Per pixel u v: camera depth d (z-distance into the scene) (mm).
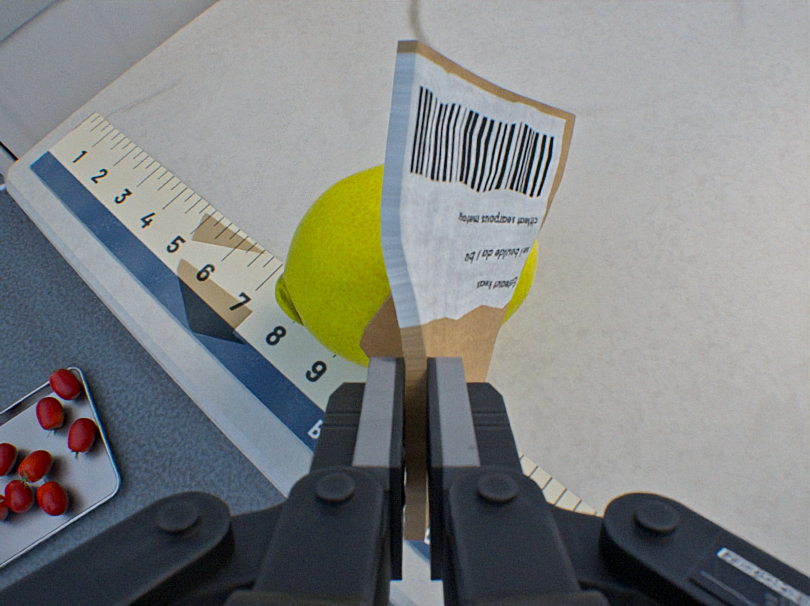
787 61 278
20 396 1214
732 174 251
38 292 1341
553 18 313
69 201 296
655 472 198
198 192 287
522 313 233
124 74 342
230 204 280
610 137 269
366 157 282
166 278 263
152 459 1109
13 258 1404
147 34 403
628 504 68
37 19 338
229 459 1089
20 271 1380
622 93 280
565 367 221
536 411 214
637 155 262
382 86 304
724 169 252
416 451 106
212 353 242
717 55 285
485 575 59
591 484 200
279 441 222
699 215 243
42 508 1040
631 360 218
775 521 185
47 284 1348
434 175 111
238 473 1074
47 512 1038
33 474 1064
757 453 196
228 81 323
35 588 55
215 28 349
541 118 139
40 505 1044
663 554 60
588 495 198
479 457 86
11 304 1336
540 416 213
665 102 274
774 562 58
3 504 1051
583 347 223
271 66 324
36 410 1133
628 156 262
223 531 65
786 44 284
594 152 266
